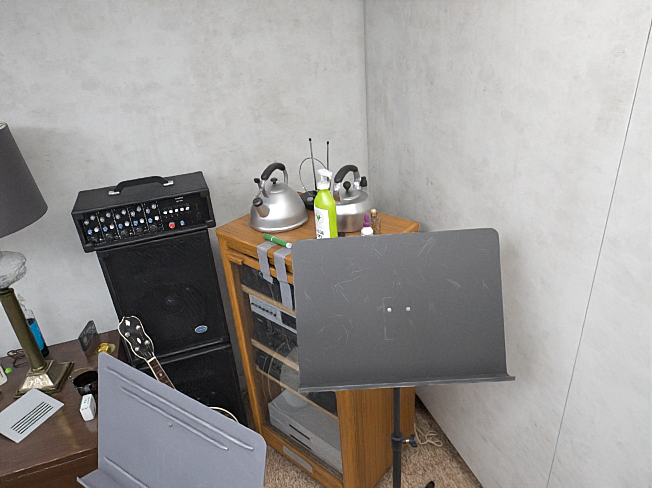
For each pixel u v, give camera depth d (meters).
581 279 1.056
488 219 1.340
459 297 1.093
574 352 1.126
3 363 1.824
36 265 1.809
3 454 1.433
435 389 1.929
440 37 1.376
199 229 1.660
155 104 1.715
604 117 0.914
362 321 1.100
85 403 1.526
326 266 1.099
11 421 1.527
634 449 1.015
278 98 1.856
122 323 1.682
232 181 1.932
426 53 1.465
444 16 1.336
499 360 1.094
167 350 1.871
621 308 0.970
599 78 0.906
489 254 1.090
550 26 0.991
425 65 1.485
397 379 1.098
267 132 1.897
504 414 1.475
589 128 0.952
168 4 1.600
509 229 1.260
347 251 1.097
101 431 1.120
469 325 1.094
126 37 1.599
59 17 1.514
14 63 1.524
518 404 1.391
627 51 0.841
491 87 1.209
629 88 0.852
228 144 1.864
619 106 0.879
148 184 1.688
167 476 0.999
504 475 1.552
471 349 1.095
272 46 1.768
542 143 1.082
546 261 1.151
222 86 1.767
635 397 0.984
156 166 1.807
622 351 0.991
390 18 1.635
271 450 2.065
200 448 0.928
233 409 2.072
